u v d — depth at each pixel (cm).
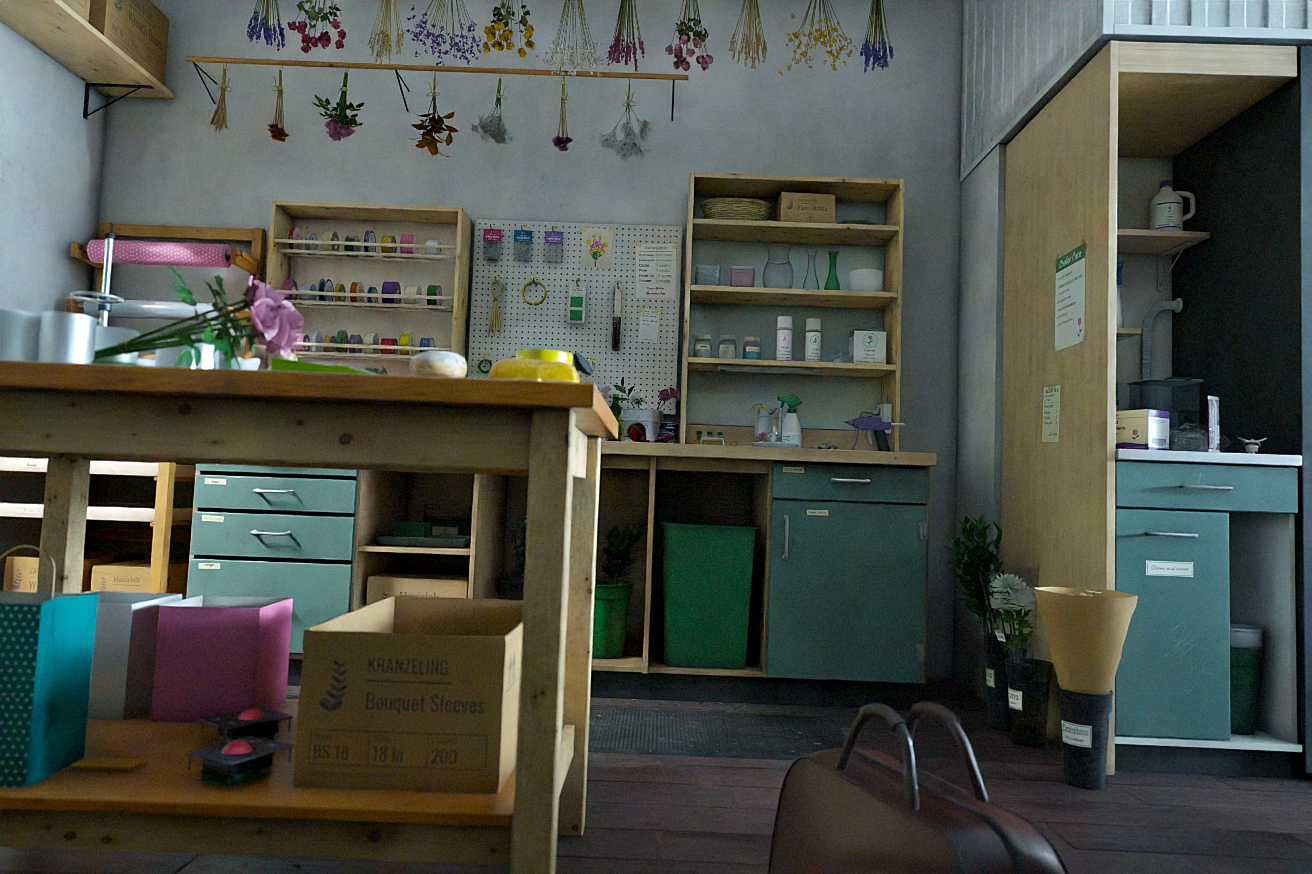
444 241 401.1
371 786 145.3
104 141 406.7
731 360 372.5
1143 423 272.0
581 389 136.7
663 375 394.8
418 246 382.9
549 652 137.6
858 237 387.5
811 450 325.7
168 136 406.7
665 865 183.9
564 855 187.1
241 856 181.0
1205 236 312.8
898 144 404.6
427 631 195.9
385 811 136.6
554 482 139.3
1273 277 280.8
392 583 337.4
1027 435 323.8
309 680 146.6
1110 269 269.3
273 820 138.7
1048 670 286.9
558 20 409.2
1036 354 318.6
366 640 146.8
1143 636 262.6
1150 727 260.9
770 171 404.1
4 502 353.7
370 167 405.3
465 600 196.4
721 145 405.0
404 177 404.9
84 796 138.1
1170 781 256.3
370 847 138.4
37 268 367.1
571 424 140.0
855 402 395.5
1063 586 290.8
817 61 407.3
